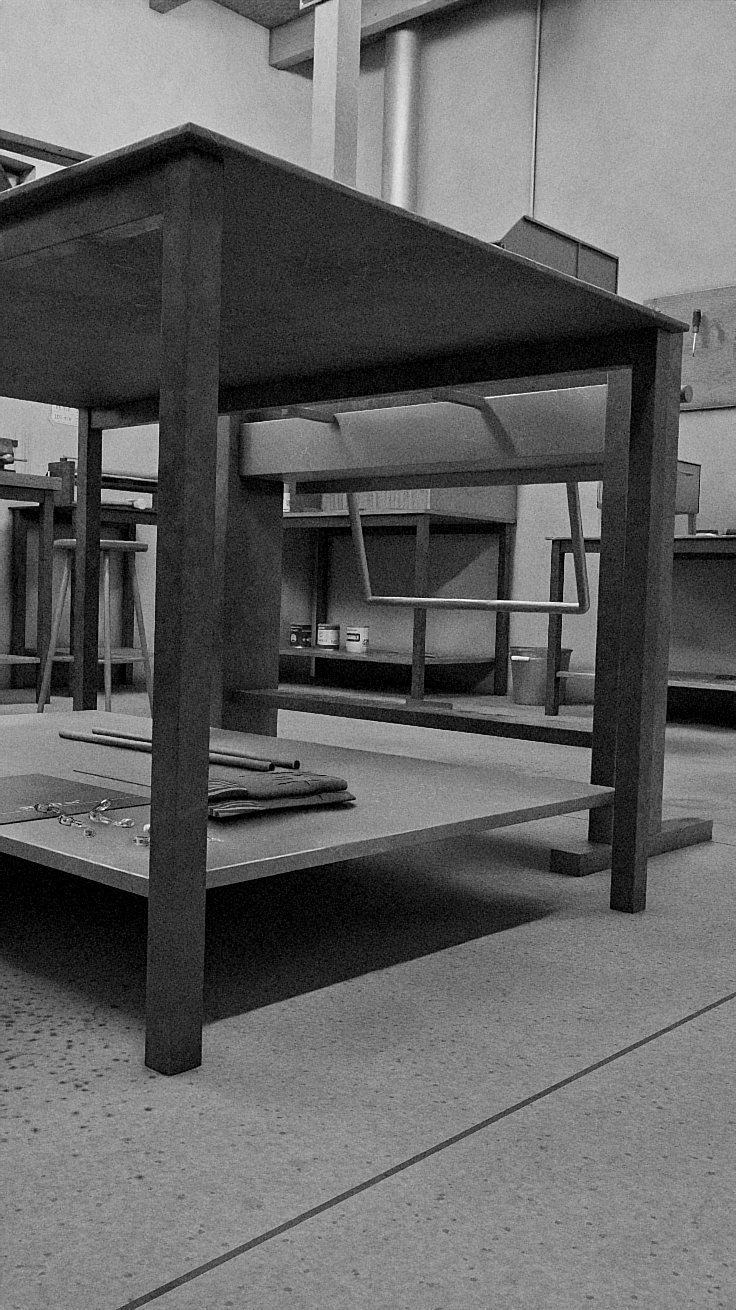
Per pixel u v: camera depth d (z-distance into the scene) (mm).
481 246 1381
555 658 4790
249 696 2752
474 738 3947
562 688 5287
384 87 5883
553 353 1860
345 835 1400
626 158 5300
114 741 2111
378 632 6333
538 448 2209
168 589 1120
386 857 2109
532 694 5253
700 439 5084
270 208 1259
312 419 2514
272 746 2187
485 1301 785
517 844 2257
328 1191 924
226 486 2748
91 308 1737
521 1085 1137
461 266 1456
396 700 5292
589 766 3362
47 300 1697
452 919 1716
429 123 6046
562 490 5551
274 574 2869
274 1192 919
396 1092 1112
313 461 2601
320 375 2200
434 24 6014
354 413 2517
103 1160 962
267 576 2853
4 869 1931
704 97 5047
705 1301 793
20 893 1779
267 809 1551
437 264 1450
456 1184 941
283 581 6485
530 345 1894
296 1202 905
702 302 5046
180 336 1102
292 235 1351
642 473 1754
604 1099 1111
